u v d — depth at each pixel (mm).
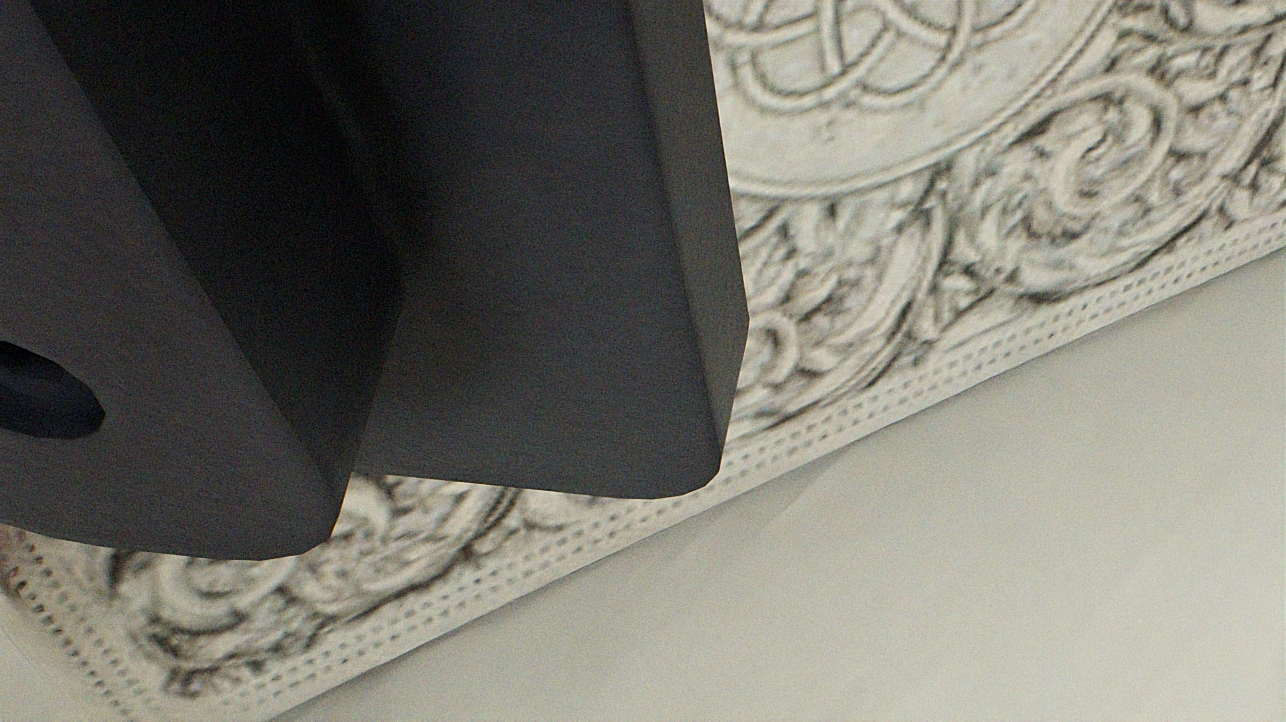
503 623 86
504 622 86
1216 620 83
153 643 71
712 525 89
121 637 70
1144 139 82
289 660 78
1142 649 82
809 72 67
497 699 83
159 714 75
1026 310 89
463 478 56
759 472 88
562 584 87
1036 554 86
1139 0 74
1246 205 91
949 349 88
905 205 77
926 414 93
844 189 74
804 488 90
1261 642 82
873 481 90
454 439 53
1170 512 87
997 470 90
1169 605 84
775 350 80
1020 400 93
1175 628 83
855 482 90
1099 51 75
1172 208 88
